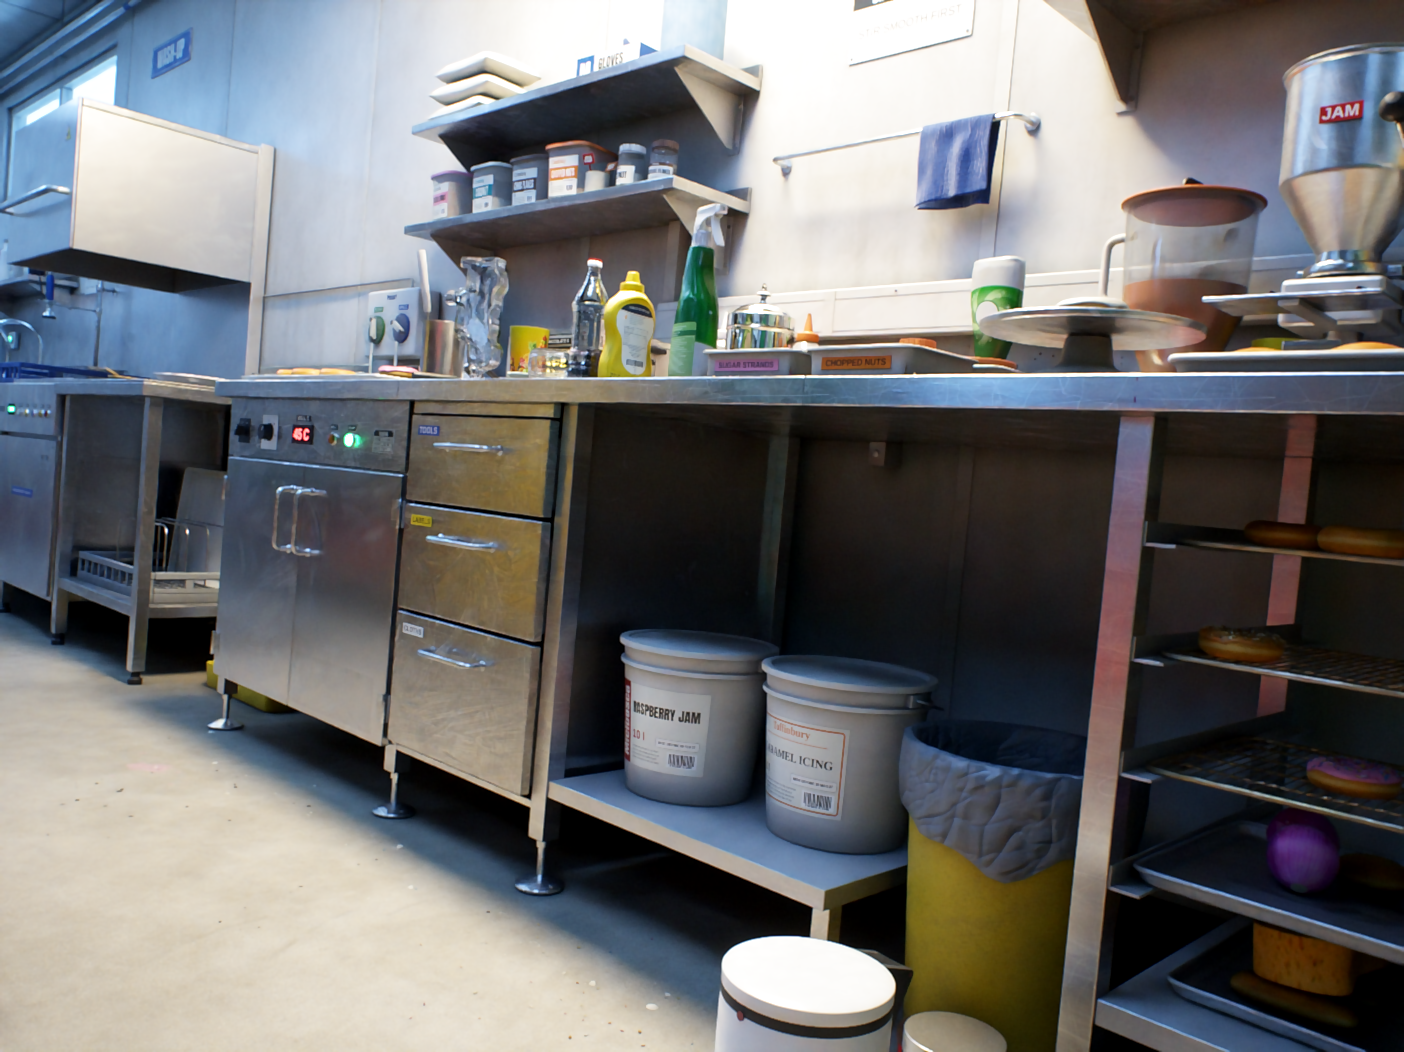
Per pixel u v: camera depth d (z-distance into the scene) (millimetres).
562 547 1960
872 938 1905
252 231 4285
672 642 1965
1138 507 1252
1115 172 1984
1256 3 1815
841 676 1776
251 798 2367
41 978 1513
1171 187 1612
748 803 1940
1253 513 1804
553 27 3135
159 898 1811
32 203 4164
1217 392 1143
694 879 2115
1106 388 1225
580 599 2020
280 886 1905
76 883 1842
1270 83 1808
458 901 1907
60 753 2573
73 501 3859
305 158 4161
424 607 2219
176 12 5100
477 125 3028
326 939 1713
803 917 1972
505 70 3035
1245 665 1214
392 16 3753
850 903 2061
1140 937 1901
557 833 1998
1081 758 1637
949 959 1466
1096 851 1272
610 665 2086
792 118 2512
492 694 2051
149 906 1777
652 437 2110
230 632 2842
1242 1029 1226
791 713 1727
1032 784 1389
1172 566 1891
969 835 1424
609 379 1804
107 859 1957
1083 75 2032
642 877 2101
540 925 1837
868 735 1687
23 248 4225
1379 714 1671
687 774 1882
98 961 1577
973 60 2192
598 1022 1527
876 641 2306
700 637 2062
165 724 2918
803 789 1718
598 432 2015
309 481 2574
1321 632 1729
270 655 2682
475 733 2084
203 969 1580
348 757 2755
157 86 5234
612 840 2300
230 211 4220
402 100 3690
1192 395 1161
